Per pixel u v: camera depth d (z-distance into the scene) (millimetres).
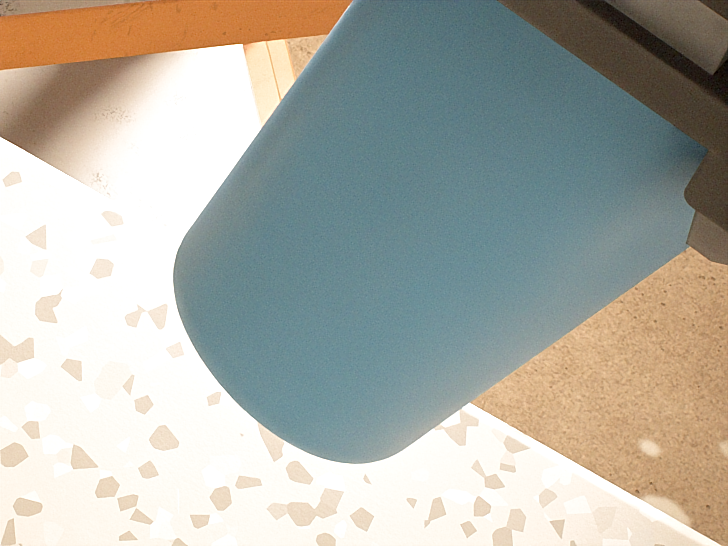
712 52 204
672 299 1427
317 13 641
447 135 269
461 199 270
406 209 275
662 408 1385
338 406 295
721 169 210
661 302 1425
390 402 294
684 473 1364
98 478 386
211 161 1070
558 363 1394
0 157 418
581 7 209
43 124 1070
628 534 392
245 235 296
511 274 274
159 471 388
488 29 264
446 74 269
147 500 385
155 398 395
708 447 1375
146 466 389
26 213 412
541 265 273
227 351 298
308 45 1498
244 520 385
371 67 279
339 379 291
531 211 267
